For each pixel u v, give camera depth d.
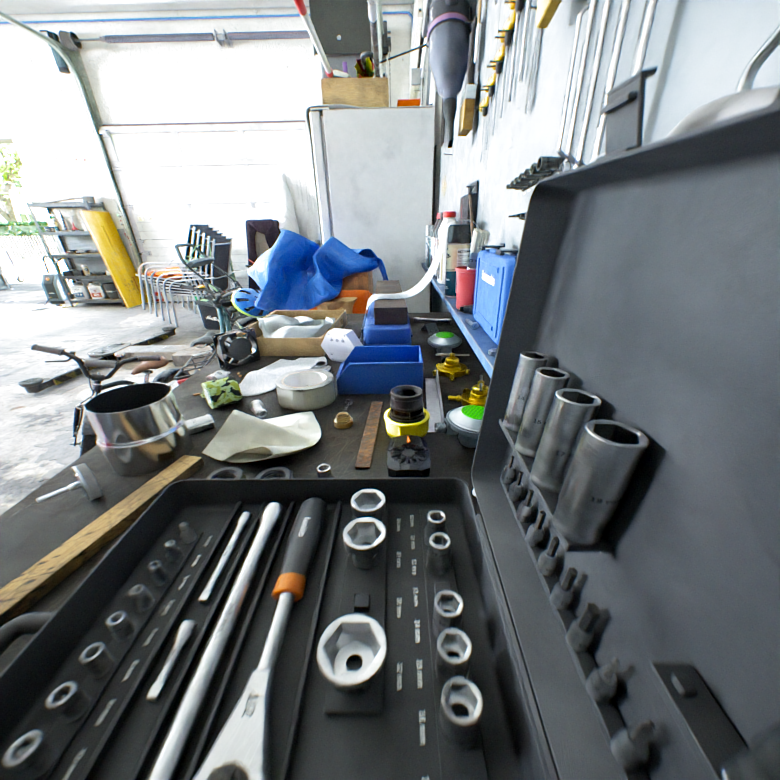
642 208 0.198
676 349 0.169
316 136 1.642
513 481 0.364
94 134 4.792
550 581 0.259
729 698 0.133
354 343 0.844
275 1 4.103
